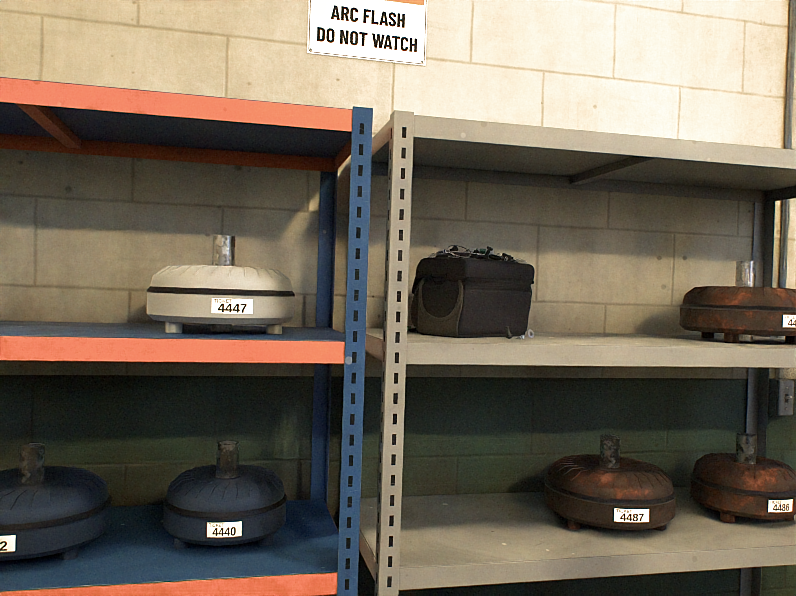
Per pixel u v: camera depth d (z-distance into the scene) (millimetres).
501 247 1854
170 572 1272
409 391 1804
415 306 1575
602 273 1921
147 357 1220
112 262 1639
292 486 1741
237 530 1348
